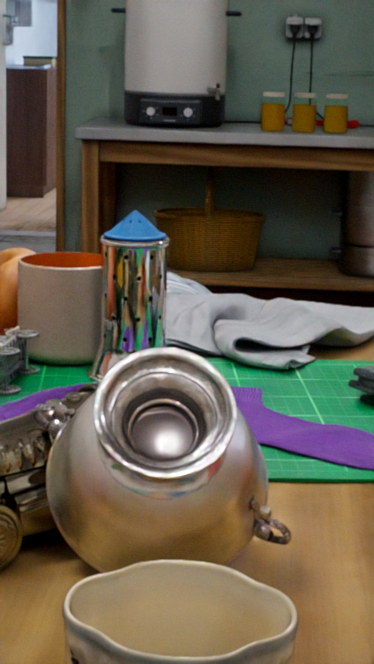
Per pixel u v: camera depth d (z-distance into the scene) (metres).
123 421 0.607
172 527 0.611
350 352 1.132
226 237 4.770
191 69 4.602
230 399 0.601
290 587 0.644
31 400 0.891
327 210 5.152
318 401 0.965
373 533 0.718
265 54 5.036
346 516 0.743
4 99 7.843
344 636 0.593
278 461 0.826
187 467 0.583
